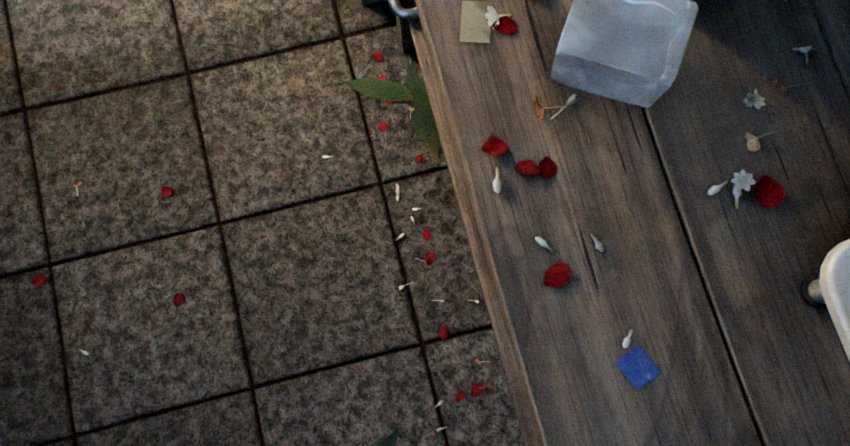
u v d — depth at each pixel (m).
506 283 0.540
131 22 1.409
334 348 1.267
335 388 1.253
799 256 0.538
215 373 1.265
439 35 0.584
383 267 1.294
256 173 1.339
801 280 0.534
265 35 1.395
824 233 0.541
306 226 1.315
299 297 1.288
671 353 0.526
